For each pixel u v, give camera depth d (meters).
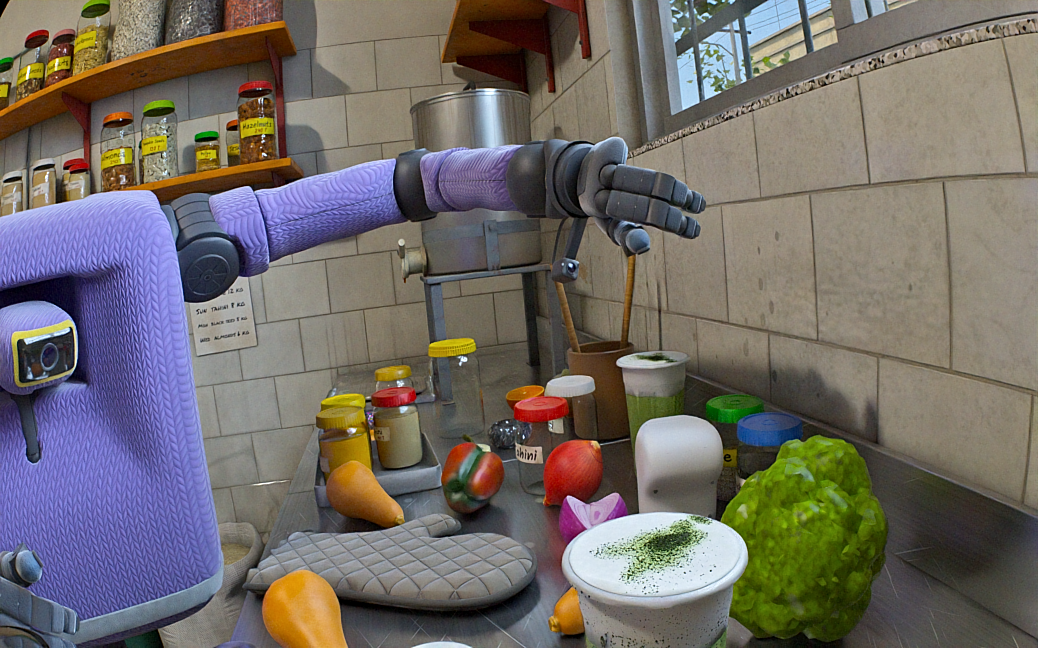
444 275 1.410
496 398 1.368
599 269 1.365
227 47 1.529
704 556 0.291
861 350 0.582
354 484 0.757
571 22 1.331
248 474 1.845
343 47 1.773
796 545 0.400
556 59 1.479
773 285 0.728
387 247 1.868
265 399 1.835
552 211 0.596
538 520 0.734
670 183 0.455
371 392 1.445
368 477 0.771
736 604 0.441
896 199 0.503
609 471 0.866
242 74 1.716
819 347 0.651
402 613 0.555
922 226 0.474
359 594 0.560
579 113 1.365
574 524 0.599
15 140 1.537
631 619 0.273
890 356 0.539
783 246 0.697
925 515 0.481
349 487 0.756
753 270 0.768
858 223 0.562
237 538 1.784
